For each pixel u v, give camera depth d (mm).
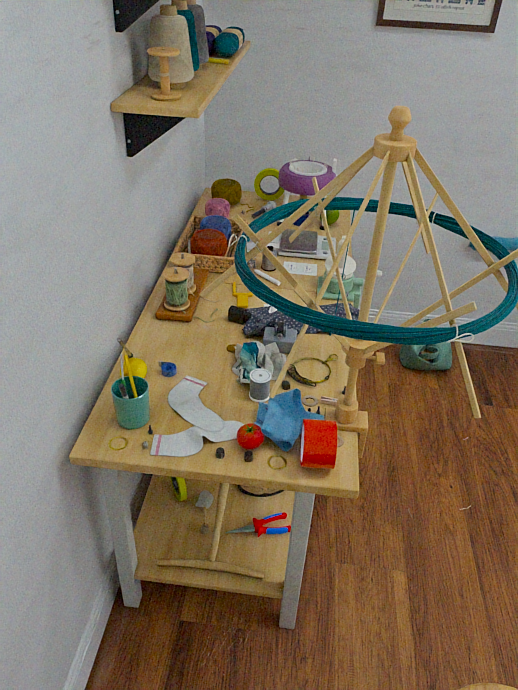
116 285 1482
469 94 2204
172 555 1654
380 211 992
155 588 1752
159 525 1733
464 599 1764
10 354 969
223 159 2466
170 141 1873
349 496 1163
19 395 1016
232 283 1778
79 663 1464
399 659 1612
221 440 1241
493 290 2681
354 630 1673
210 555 1629
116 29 1286
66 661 1399
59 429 1209
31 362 1049
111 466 1196
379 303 2794
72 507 1332
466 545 1918
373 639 1654
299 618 1695
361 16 2094
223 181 2244
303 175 2017
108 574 1655
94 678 1541
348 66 2197
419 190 906
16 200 937
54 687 1336
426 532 1953
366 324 849
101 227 1332
